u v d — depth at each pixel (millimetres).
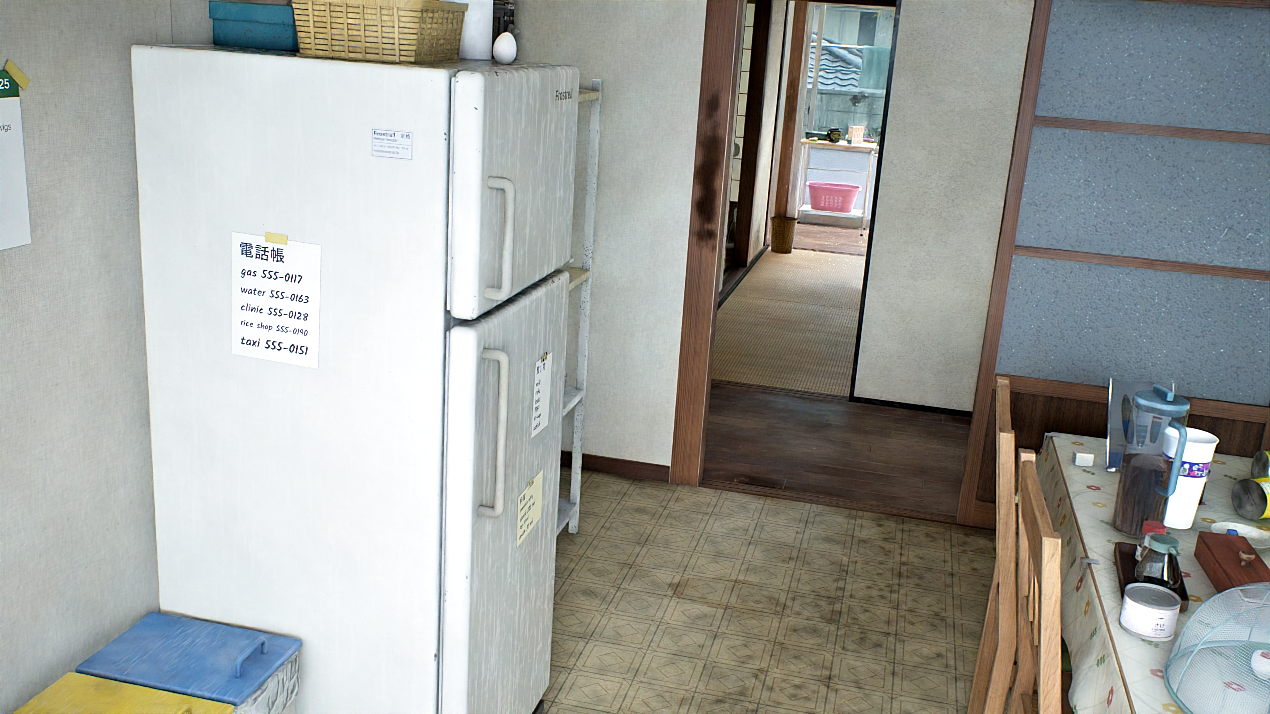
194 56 1885
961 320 4900
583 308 3412
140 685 1909
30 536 1905
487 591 2129
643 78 3727
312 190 1897
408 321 1917
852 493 4076
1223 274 3496
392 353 1939
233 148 1910
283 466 2043
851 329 6362
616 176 3828
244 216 1937
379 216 1882
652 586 3303
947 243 4833
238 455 2059
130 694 1867
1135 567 1940
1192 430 2142
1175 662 1651
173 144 1934
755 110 7550
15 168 1770
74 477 1992
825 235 9292
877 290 4948
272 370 1999
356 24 1971
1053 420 3731
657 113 3745
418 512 2004
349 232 1901
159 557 2155
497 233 1941
